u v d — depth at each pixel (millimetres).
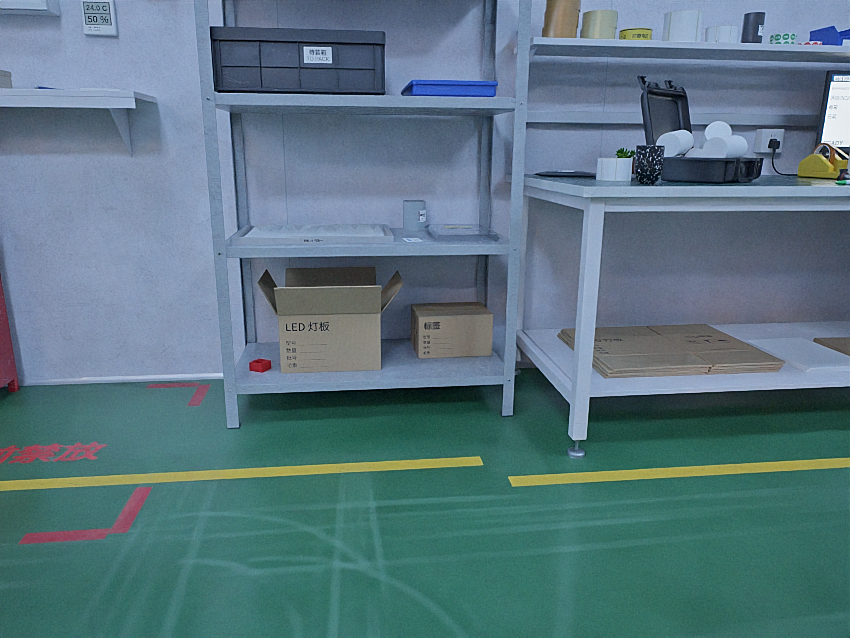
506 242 1948
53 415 2034
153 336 2314
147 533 1416
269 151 2198
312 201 2259
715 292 2538
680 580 1272
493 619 1163
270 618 1162
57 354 2289
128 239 2216
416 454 1790
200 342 2340
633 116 2271
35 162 2118
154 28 2059
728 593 1236
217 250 1804
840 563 1328
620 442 1871
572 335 2203
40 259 2198
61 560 1321
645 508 1527
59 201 2158
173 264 2257
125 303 2271
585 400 1731
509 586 1251
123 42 2058
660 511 1515
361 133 2219
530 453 1800
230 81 1729
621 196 1566
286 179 2229
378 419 2020
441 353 2176
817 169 2125
